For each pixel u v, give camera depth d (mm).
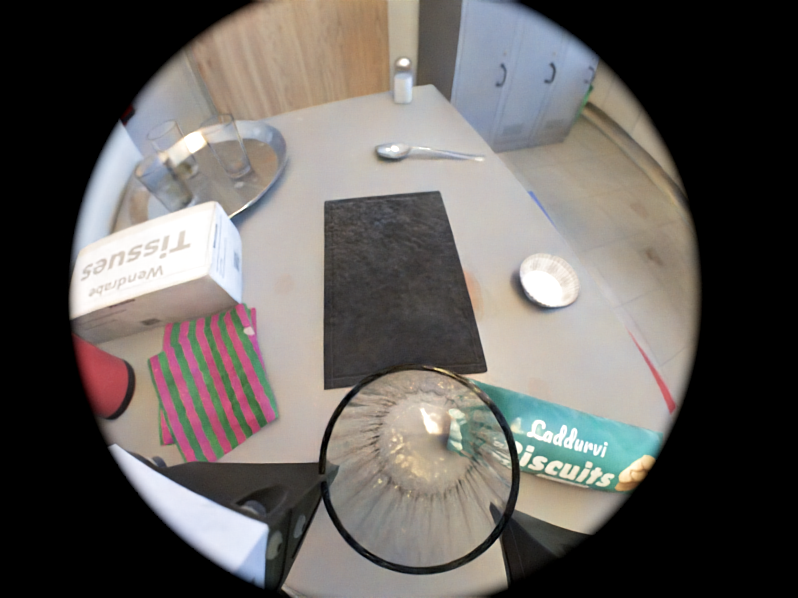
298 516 66
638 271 1185
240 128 512
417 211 393
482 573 200
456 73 1128
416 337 303
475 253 360
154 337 318
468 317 312
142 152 1335
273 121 541
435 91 575
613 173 1525
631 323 1065
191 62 1027
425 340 301
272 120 543
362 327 311
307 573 205
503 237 371
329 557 212
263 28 992
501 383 281
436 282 336
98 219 385
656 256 1223
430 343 299
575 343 297
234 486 61
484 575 199
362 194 421
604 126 1721
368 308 323
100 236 387
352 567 208
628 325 1062
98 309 260
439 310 318
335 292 335
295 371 295
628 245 1259
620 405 261
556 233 372
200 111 1235
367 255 359
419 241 367
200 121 1338
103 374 242
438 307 319
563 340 299
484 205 401
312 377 291
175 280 272
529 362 289
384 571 206
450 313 315
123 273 280
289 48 1099
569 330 304
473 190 417
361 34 1126
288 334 315
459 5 896
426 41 1248
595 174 1517
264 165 466
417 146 446
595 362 285
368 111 540
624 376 275
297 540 72
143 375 295
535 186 1468
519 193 411
